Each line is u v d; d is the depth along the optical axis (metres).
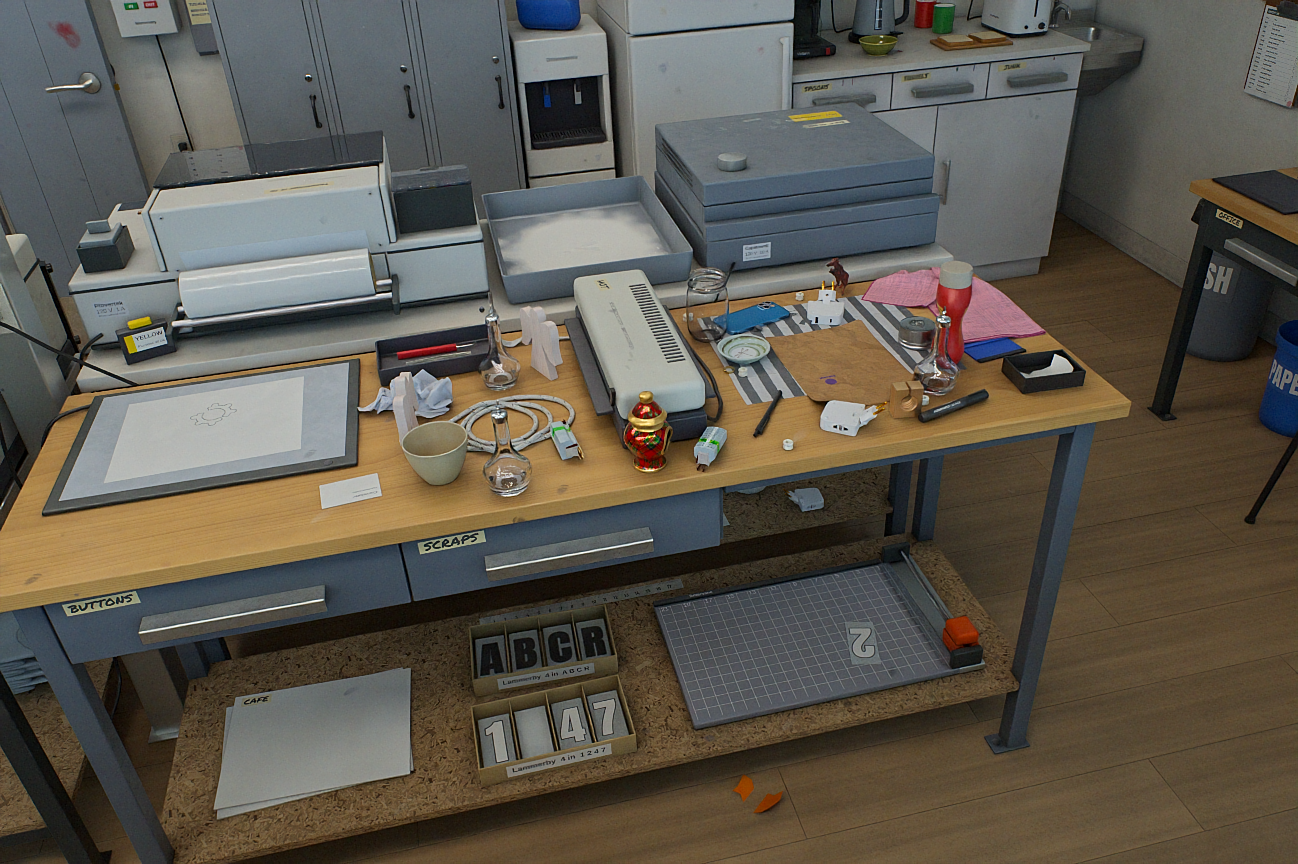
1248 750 2.155
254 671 2.201
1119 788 2.091
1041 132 3.799
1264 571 2.614
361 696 2.117
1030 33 3.754
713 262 2.144
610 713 2.030
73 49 3.341
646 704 2.075
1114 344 3.636
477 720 2.048
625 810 2.099
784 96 3.398
